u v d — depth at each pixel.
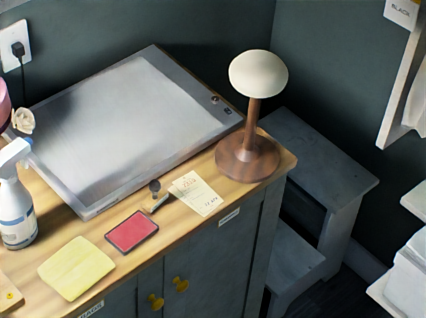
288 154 1.868
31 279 1.603
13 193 1.538
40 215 1.709
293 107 2.577
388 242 2.541
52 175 1.747
